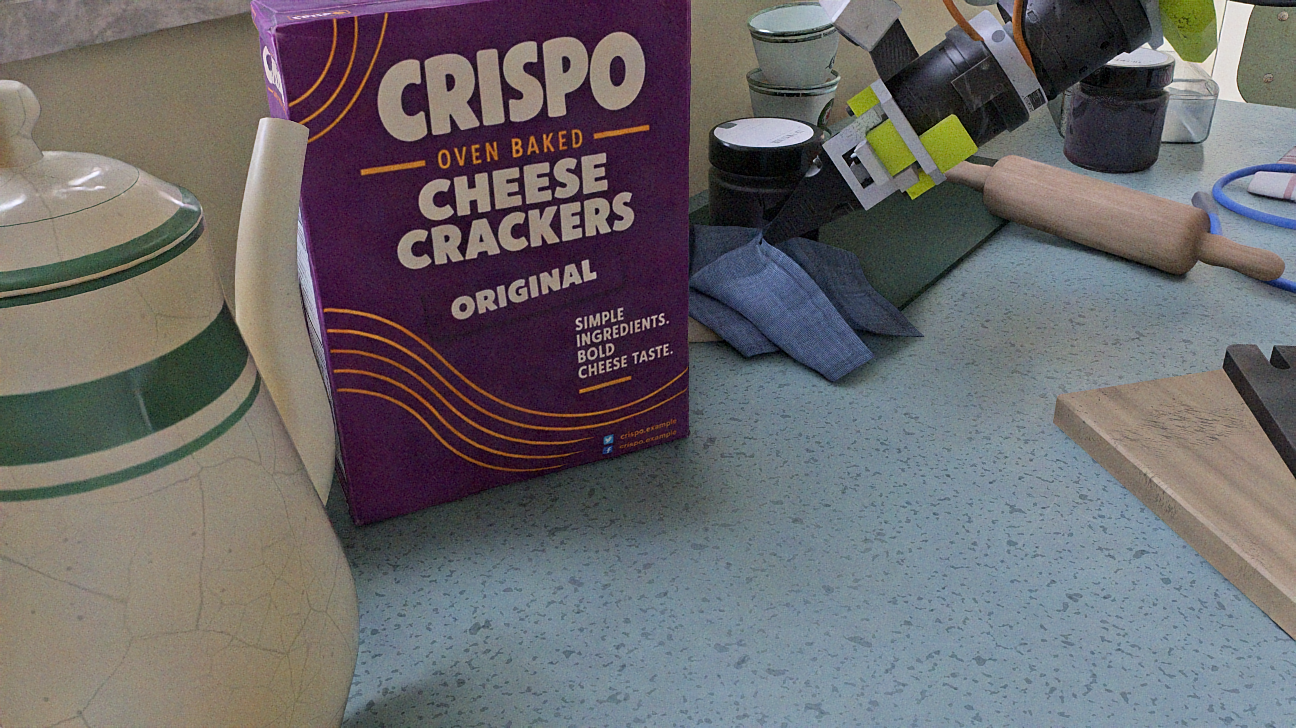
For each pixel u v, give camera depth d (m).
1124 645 0.426
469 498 0.521
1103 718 0.395
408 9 0.419
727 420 0.576
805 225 0.623
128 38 0.513
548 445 0.519
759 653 0.427
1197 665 0.416
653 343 0.522
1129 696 0.404
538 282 0.482
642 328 0.516
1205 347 0.632
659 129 0.479
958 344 0.642
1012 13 0.581
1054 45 0.574
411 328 0.468
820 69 0.772
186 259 0.284
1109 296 0.692
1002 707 0.401
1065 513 0.500
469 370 0.486
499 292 0.477
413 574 0.473
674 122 0.481
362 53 0.416
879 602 0.451
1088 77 0.866
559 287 0.488
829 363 0.606
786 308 0.622
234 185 0.576
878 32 0.561
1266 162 0.900
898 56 0.597
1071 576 0.462
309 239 0.437
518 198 0.464
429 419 0.488
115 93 0.514
